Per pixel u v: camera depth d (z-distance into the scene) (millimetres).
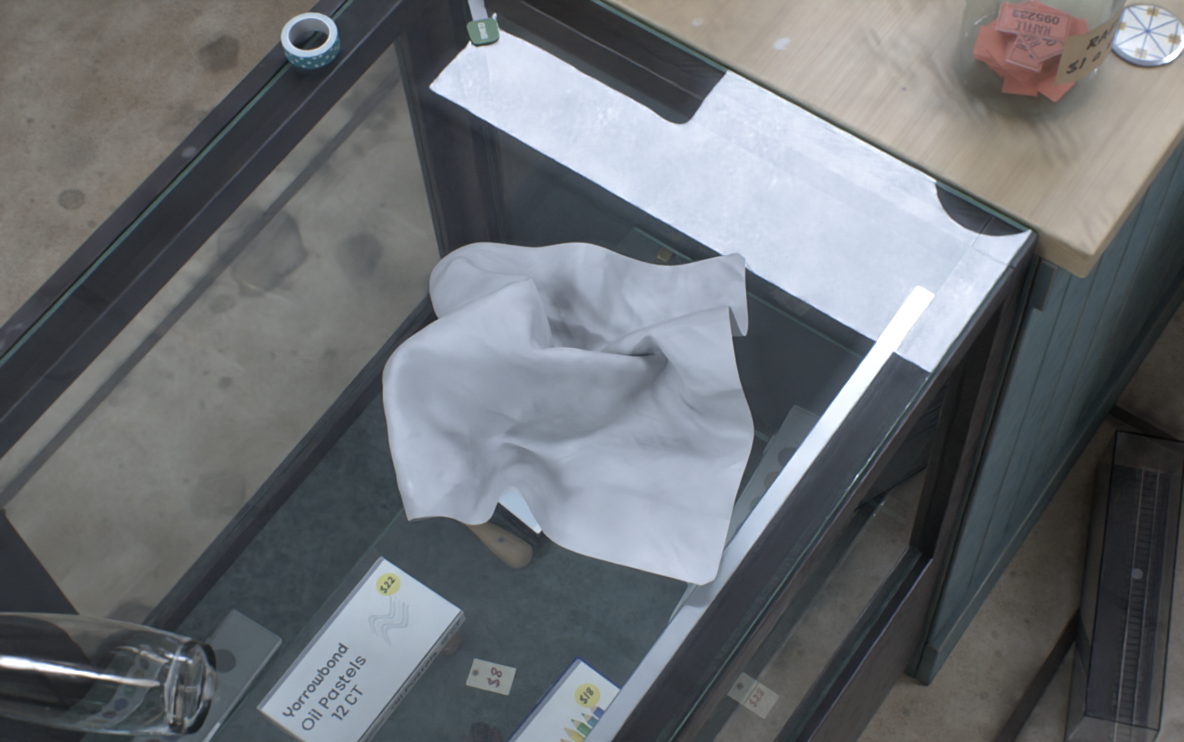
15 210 2512
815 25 1449
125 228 1395
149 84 2602
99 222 2498
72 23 2657
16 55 2634
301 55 1435
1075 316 1671
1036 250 1379
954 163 1384
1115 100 1405
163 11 2662
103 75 2612
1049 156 1384
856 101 1414
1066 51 1325
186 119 2572
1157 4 1446
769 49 1440
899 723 2135
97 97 2595
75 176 2534
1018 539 2164
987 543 2016
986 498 1805
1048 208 1363
